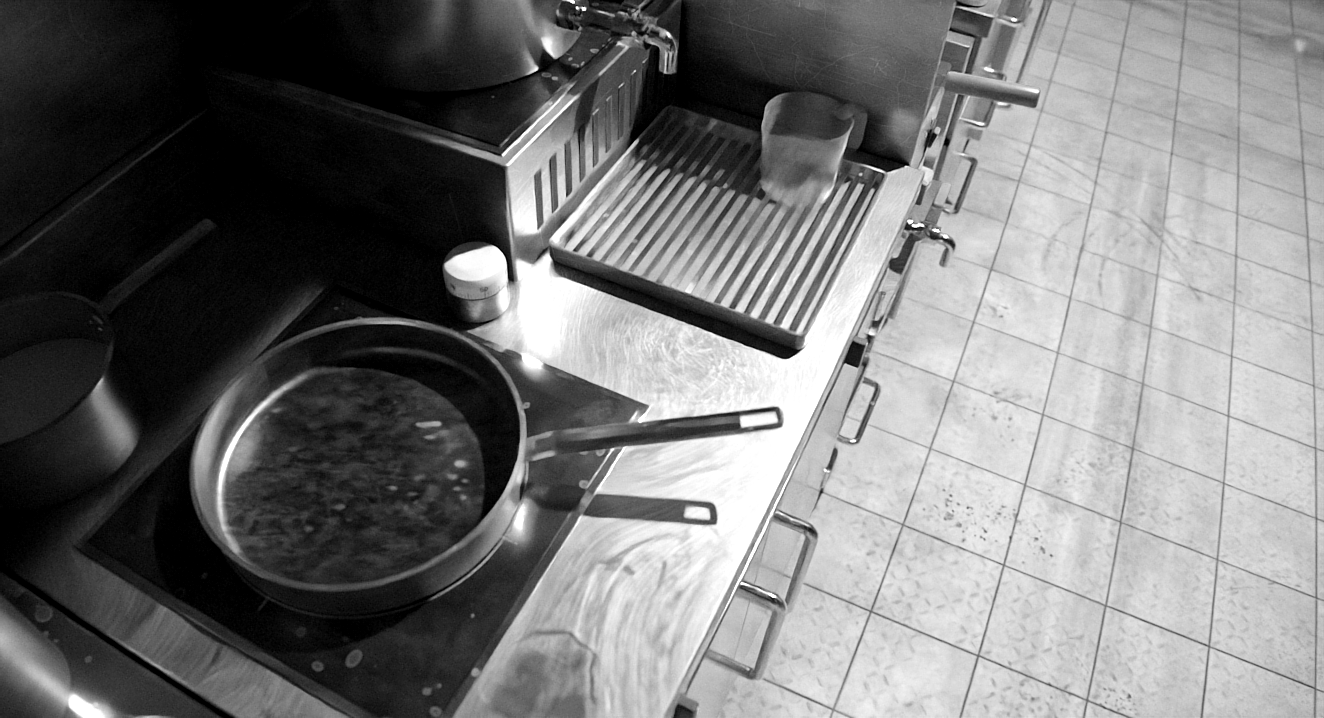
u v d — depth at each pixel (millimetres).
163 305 929
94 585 719
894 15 1002
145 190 953
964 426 2008
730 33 1112
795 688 1610
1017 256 2385
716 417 761
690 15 1119
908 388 2074
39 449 715
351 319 918
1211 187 2637
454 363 869
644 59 1052
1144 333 2218
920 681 1622
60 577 722
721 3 1089
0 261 823
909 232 1408
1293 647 1670
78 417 730
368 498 777
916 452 1958
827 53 1073
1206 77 3070
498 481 793
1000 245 2411
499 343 909
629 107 1064
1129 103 2920
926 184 1237
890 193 1087
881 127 1108
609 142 1047
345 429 823
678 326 932
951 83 1177
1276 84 3073
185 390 856
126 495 774
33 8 776
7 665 582
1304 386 2121
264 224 1015
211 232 863
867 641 1672
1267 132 2860
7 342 821
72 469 750
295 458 800
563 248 966
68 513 762
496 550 755
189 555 738
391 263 979
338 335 852
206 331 907
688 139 1134
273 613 709
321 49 962
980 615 1710
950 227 2450
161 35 916
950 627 1693
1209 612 1718
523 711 670
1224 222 2529
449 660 691
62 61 823
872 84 1074
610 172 1054
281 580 674
